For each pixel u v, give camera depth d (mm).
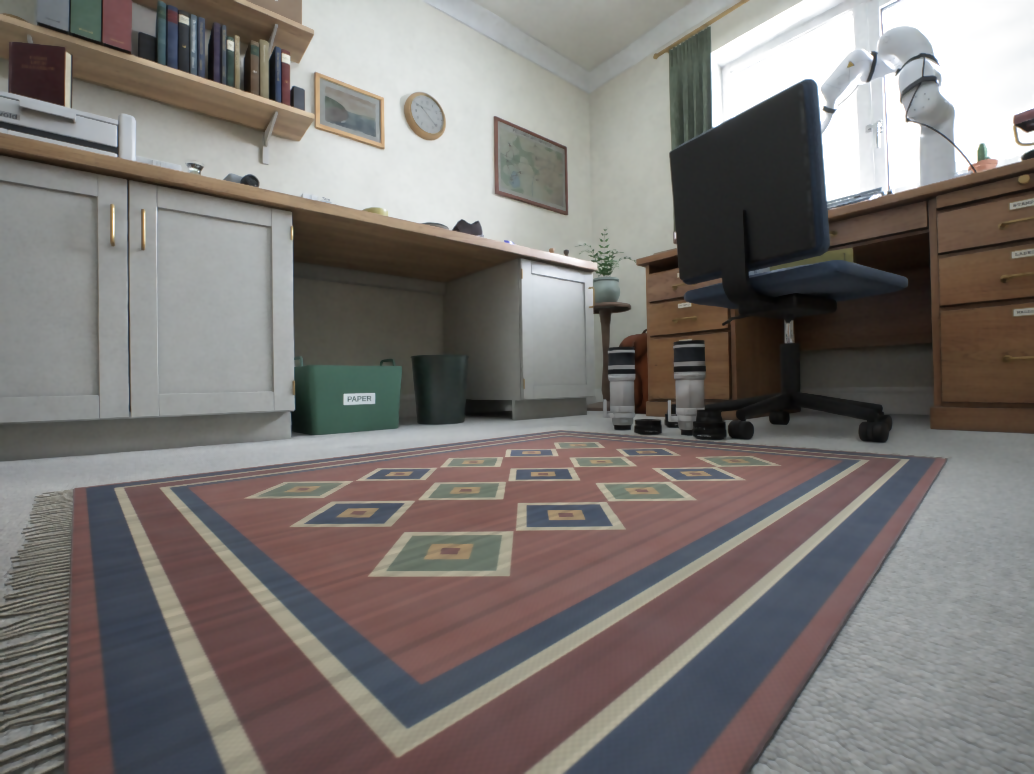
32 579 397
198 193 1306
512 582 372
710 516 543
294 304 2096
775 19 2414
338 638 292
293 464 970
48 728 215
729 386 1899
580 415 2354
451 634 295
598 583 367
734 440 1256
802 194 1129
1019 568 381
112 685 246
